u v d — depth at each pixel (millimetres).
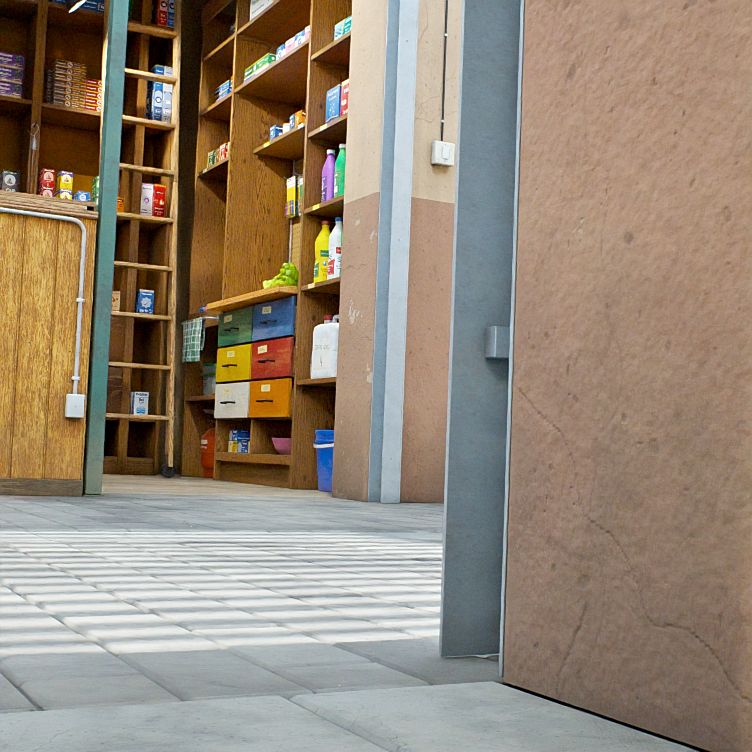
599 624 817
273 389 5108
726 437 722
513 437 924
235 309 5666
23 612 1184
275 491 4622
